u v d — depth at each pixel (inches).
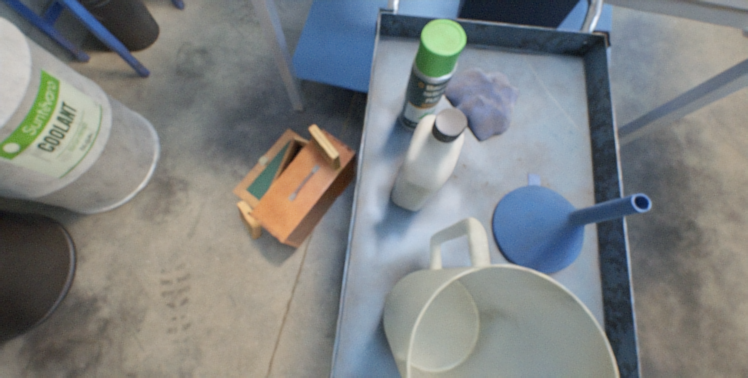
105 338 48.41
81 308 49.59
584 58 23.56
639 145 56.89
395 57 23.76
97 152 43.89
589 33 21.66
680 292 50.05
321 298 49.92
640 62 61.63
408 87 18.37
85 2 50.30
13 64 32.94
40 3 54.63
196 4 65.68
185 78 60.86
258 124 58.17
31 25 54.19
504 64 23.57
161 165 56.04
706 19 24.71
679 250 51.83
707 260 51.38
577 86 23.05
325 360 47.52
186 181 55.22
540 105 22.63
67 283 49.81
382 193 20.88
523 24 48.50
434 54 14.63
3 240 41.80
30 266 44.28
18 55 33.74
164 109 59.05
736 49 62.40
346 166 45.15
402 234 20.15
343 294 17.34
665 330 48.55
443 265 19.62
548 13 45.74
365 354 18.27
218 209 53.85
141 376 46.99
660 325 48.74
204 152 56.69
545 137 21.95
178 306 49.64
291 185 43.31
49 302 47.88
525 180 21.11
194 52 62.47
